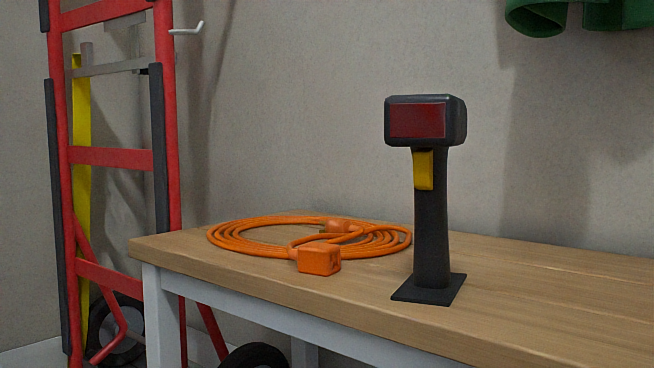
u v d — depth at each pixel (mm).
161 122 932
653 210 688
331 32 1017
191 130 1348
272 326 639
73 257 1292
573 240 757
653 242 691
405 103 490
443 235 542
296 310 584
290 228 885
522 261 664
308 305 569
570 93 742
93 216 1427
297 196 1117
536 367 410
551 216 774
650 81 677
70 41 1355
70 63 1359
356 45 980
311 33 1051
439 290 544
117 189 1469
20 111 1284
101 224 1444
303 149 1094
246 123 1205
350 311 530
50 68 1237
